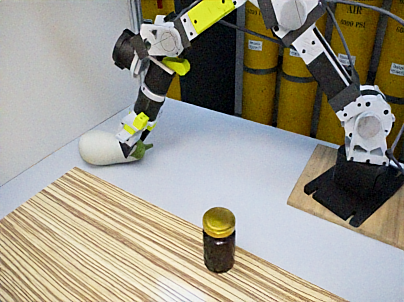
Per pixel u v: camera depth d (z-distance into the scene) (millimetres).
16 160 763
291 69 1939
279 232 603
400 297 489
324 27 1827
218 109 2372
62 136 861
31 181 753
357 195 636
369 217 608
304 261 550
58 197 704
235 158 797
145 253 575
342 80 554
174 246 585
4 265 563
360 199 632
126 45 668
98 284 529
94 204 682
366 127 574
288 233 600
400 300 485
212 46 2084
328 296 496
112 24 916
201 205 667
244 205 663
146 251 578
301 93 1978
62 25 783
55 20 764
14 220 652
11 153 748
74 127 888
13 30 684
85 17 834
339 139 1966
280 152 810
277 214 640
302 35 543
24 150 775
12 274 547
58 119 838
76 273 547
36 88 764
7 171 749
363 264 540
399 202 636
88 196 703
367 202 625
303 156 793
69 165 799
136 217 647
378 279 515
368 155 601
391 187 656
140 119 678
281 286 514
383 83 1703
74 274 545
